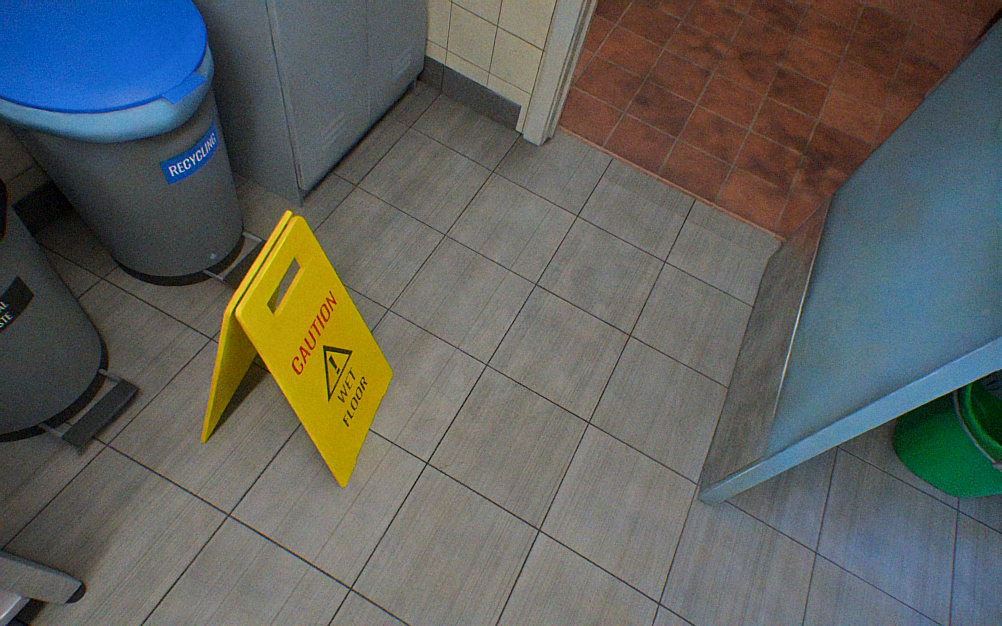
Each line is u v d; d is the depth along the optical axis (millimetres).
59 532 1257
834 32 2586
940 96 1348
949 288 954
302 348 1079
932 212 1119
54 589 1108
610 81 2223
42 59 1047
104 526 1272
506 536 1388
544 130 1954
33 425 1298
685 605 1386
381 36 1628
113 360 1435
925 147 1284
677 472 1536
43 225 1557
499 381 1571
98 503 1290
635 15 2435
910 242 1135
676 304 1790
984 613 1502
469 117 2016
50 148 1138
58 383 1257
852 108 2368
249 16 1266
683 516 1483
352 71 1578
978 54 1288
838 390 1105
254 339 942
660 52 2352
